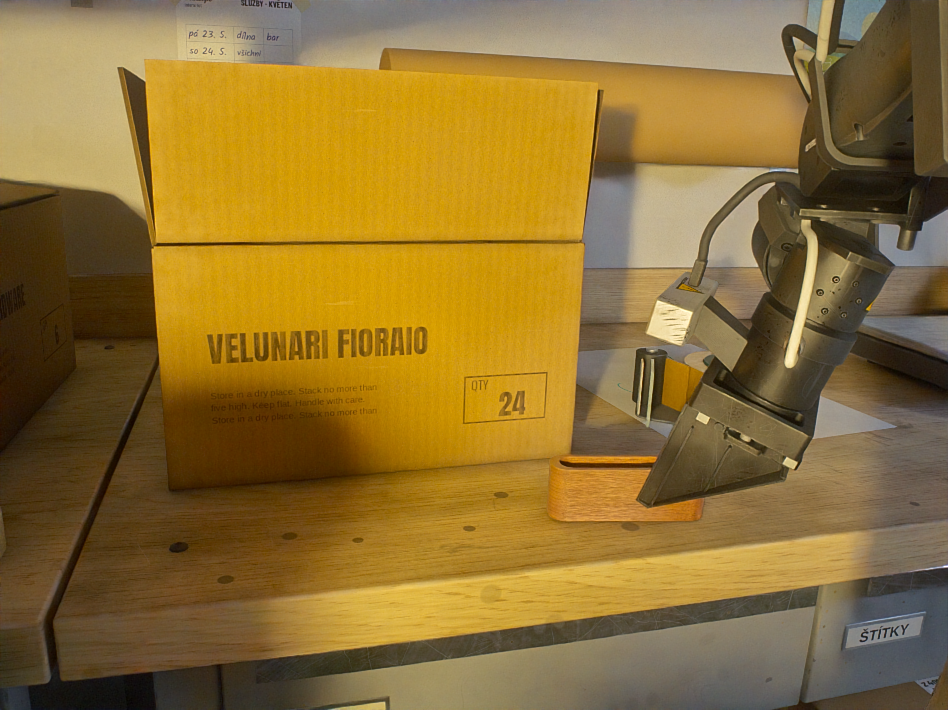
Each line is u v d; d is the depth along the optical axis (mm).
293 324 566
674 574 510
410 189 562
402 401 604
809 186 450
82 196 961
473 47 1036
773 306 473
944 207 581
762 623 597
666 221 1170
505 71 884
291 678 479
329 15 981
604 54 1082
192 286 539
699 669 592
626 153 958
